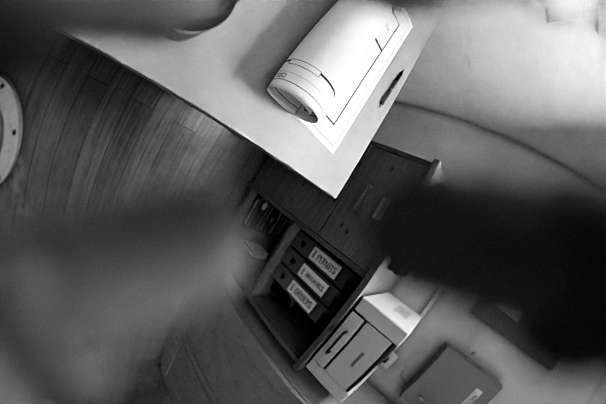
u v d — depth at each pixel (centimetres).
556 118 42.4
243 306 98.4
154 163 83.9
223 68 22.5
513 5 23.6
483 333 64.5
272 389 68.0
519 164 71.9
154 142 79.9
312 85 23.7
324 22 22.8
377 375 85.9
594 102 19.8
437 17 42.9
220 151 102.9
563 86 29.7
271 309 95.9
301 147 36.3
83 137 57.1
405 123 117.9
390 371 83.2
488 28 38.9
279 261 99.0
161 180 89.5
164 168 88.1
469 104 81.2
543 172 62.4
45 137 43.9
